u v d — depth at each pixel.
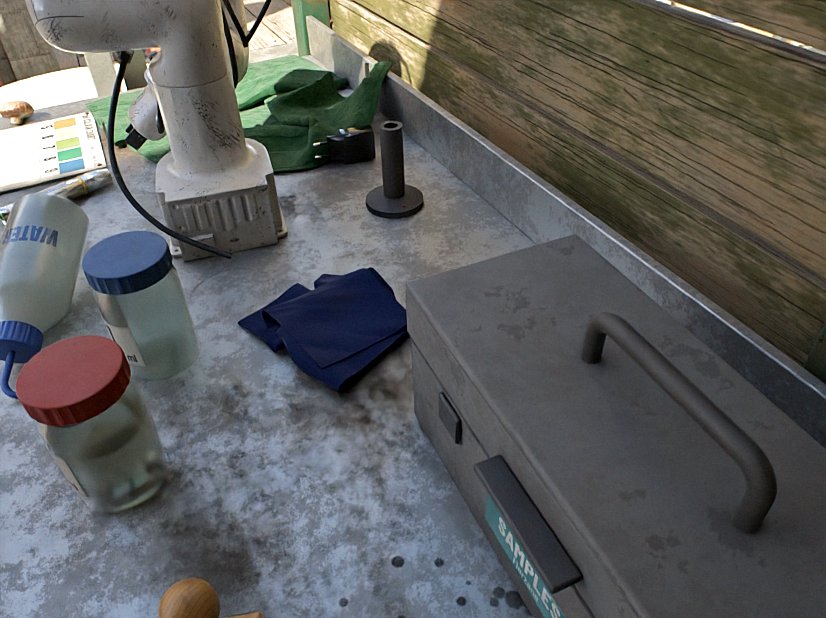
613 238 0.580
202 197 0.653
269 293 0.645
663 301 0.544
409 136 0.916
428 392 0.457
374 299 0.595
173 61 0.605
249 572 0.417
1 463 0.490
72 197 0.798
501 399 0.351
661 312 0.403
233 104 0.664
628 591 0.267
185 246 0.680
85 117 1.002
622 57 0.604
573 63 0.669
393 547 0.428
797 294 0.512
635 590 0.266
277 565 0.420
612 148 0.656
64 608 0.400
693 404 0.294
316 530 0.439
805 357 0.523
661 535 0.285
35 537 0.440
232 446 0.497
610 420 0.338
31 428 0.517
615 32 0.602
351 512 0.450
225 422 0.516
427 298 0.421
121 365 0.407
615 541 0.284
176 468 0.483
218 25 0.611
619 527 0.289
